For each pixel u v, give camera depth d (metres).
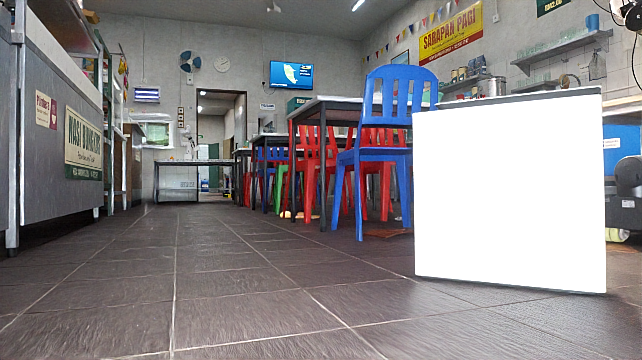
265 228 2.456
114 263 1.363
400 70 1.931
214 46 7.759
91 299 0.922
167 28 7.483
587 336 0.657
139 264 1.342
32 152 1.595
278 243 1.807
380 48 7.916
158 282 1.086
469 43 5.478
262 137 3.865
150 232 2.304
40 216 1.684
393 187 6.206
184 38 7.580
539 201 0.936
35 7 2.262
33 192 1.604
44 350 0.627
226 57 7.799
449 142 1.046
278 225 2.635
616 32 3.595
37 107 1.649
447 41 5.929
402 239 1.884
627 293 0.905
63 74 2.029
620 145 2.991
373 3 6.982
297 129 7.672
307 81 8.236
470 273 1.015
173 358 0.602
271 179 8.067
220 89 7.767
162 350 0.629
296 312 0.817
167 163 7.070
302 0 6.836
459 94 5.690
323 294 0.951
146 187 7.305
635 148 2.889
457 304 0.853
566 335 0.664
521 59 4.363
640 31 1.641
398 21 7.256
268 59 8.102
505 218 0.974
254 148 4.340
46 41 1.786
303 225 2.612
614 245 1.578
